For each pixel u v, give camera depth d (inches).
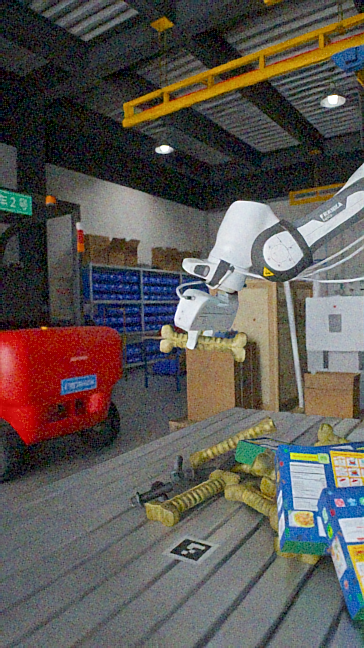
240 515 26.58
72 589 19.60
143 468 35.85
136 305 381.18
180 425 163.28
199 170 466.95
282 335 184.98
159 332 265.50
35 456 142.92
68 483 32.49
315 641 15.91
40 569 21.24
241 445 31.83
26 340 115.33
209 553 22.39
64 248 331.82
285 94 321.73
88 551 22.88
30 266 297.69
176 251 416.21
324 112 352.39
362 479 21.87
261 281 181.50
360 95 168.17
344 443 28.62
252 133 396.64
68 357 124.80
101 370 135.62
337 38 254.46
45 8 223.76
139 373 338.54
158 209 425.44
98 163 360.72
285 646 15.74
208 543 23.39
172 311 413.66
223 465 32.70
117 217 378.96
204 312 34.57
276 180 447.89
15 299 141.11
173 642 16.16
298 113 352.48
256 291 183.77
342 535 18.24
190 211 470.31
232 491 28.17
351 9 226.44
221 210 482.19
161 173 429.60
